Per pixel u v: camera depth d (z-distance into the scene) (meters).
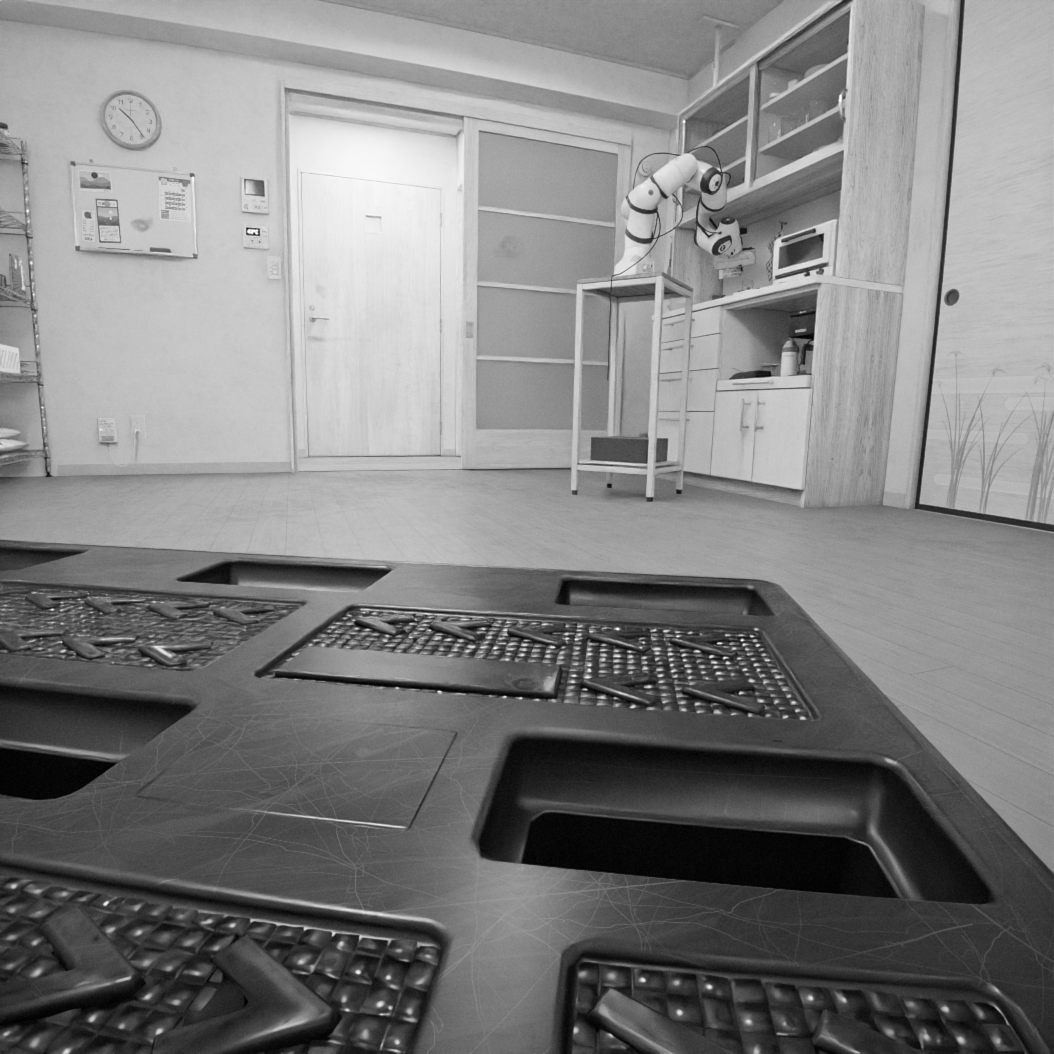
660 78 3.753
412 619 0.646
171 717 0.452
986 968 0.232
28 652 0.536
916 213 2.463
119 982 0.222
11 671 0.483
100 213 3.090
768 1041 0.211
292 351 3.506
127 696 0.456
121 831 0.303
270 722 0.416
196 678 0.482
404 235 4.728
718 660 0.557
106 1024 0.209
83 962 0.229
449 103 3.519
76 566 0.811
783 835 0.389
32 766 0.459
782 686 0.504
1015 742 0.691
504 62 3.440
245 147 3.267
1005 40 2.115
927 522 2.236
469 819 0.322
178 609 0.666
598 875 0.283
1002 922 0.254
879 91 2.346
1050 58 1.986
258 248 3.354
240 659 0.522
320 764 0.368
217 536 1.755
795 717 0.450
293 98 3.350
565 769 0.415
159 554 0.889
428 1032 0.207
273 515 2.121
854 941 0.246
